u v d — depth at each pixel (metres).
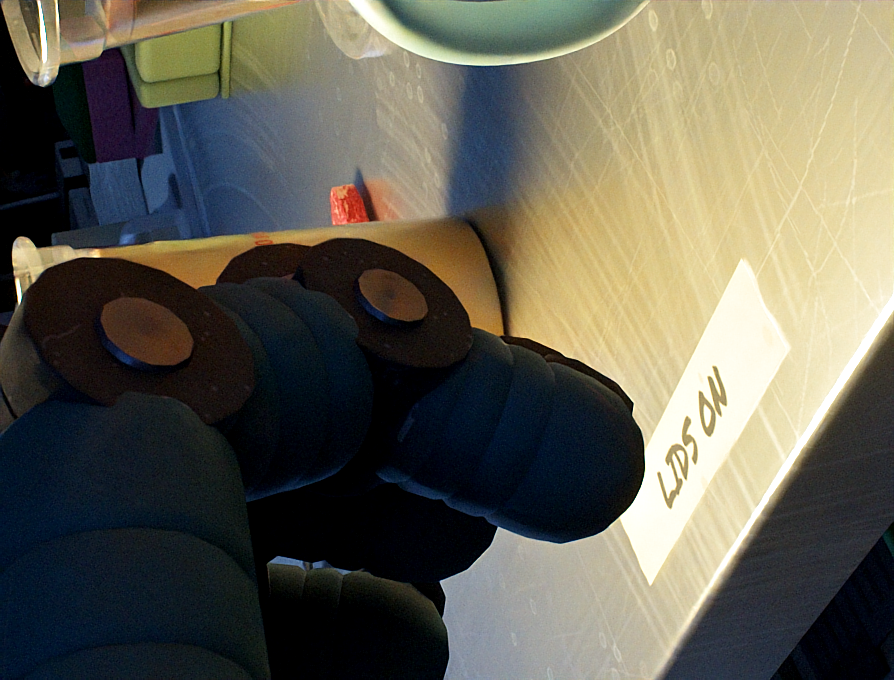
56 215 3.285
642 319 0.455
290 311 0.112
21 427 0.098
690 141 0.410
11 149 3.385
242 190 0.872
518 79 0.502
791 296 0.381
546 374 0.121
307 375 0.110
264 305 0.111
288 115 0.756
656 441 0.461
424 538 0.151
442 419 0.118
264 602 0.159
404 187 0.623
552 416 0.120
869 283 0.351
